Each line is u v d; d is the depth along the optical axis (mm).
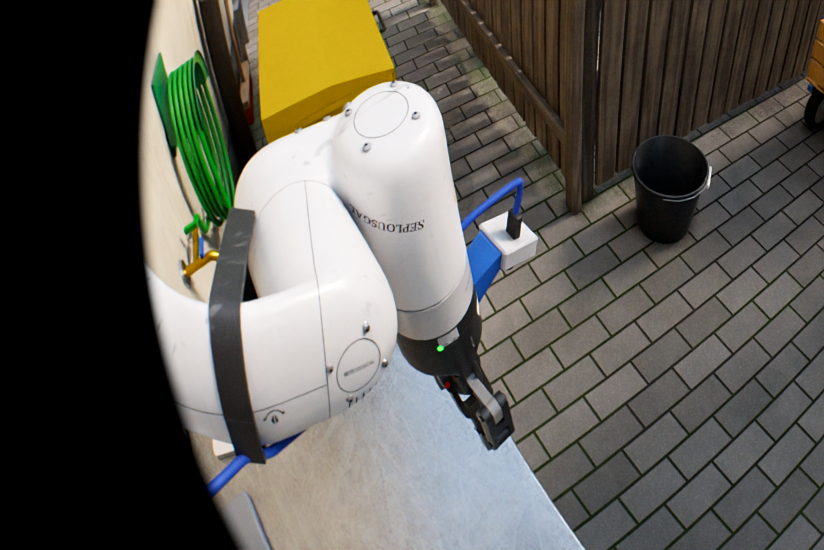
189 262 740
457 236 312
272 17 1606
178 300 113
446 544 538
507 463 642
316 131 239
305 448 539
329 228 204
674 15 2000
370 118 251
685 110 2354
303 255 185
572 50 1710
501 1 2136
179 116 743
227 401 125
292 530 446
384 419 623
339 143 238
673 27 2030
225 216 970
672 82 2194
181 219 748
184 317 113
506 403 367
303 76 1429
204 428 120
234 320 132
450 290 313
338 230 208
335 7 1757
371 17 1789
